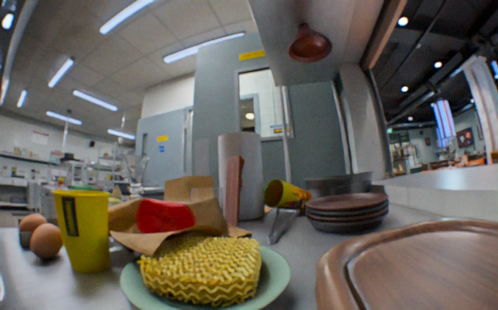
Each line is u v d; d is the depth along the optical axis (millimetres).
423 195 258
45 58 1262
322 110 974
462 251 61
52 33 987
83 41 1384
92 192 177
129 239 151
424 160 6672
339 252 128
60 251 125
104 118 3914
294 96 1027
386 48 2671
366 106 727
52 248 101
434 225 120
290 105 1023
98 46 1579
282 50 653
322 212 283
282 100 920
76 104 2824
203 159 1096
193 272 114
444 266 60
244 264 126
